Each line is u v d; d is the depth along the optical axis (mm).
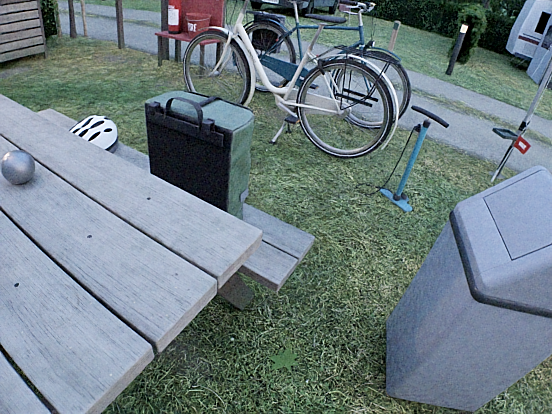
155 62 3958
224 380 1076
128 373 386
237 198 966
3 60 3357
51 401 330
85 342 398
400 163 2506
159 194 669
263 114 2944
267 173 2155
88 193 645
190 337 1191
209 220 625
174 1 3326
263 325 1274
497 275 678
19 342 378
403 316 1148
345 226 1825
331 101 2264
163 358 1108
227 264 545
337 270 1555
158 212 625
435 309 904
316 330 1281
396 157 2598
